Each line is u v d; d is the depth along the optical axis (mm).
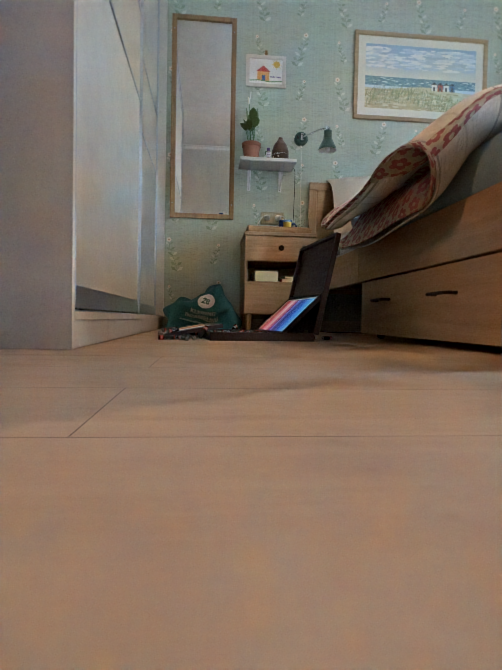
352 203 1525
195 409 358
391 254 1616
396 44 2997
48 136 915
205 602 115
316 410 363
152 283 2756
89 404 370
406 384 525
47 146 915
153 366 664
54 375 543
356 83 2970
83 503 174
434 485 201
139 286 1909
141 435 276
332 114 2985
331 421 325
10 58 903
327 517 166
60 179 920
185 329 1621
